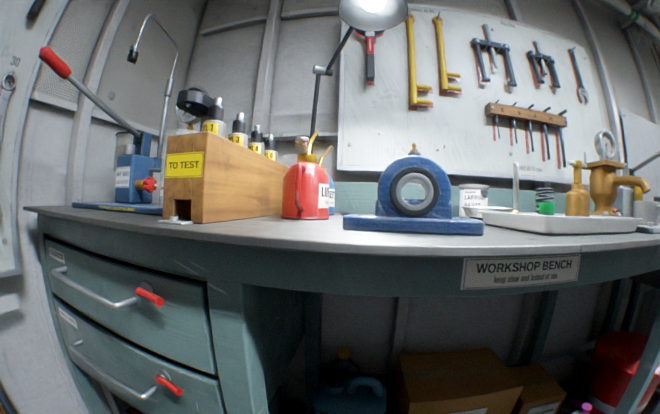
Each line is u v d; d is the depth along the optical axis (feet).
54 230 1.070
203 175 0.925
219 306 0.869
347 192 2.653
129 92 2.221
